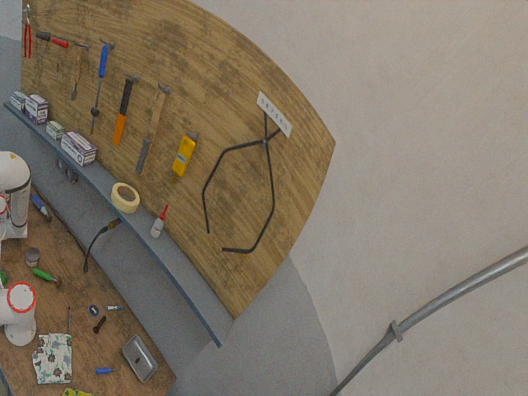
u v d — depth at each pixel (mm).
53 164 1343
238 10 241
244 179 441
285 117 250
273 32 166
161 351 1021
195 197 614
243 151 416
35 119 1097
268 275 436
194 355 834
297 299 364
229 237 540
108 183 887
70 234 1382
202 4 340
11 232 1162
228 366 676
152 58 554
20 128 1522
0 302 903
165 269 692
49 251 1312
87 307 1144
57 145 1015
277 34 155
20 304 896
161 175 705
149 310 1027
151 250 724
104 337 1066
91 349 1036
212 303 621
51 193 1474
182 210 675
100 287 1203
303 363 342
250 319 557
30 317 932
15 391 941
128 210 795
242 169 437
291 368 396
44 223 1420
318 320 276
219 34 327
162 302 938
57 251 1314
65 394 933
